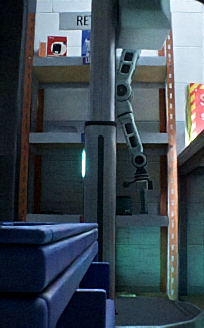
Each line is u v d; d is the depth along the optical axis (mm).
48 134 1888
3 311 86
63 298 120
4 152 3485
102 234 1357
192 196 2168
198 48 2286
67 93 2284
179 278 2062
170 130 1860
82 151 2215
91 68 1467
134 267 2130
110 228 1365
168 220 1805
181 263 2061
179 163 2052
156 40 1548
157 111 2244
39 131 2246
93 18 1490
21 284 87
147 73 2116
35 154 2220
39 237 88
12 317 86
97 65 1456
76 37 2330
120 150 2206
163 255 2118
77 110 2267
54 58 1940
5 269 88
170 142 1852
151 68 2044
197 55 2280
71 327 168
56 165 2228
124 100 1730
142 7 1410
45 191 2211
